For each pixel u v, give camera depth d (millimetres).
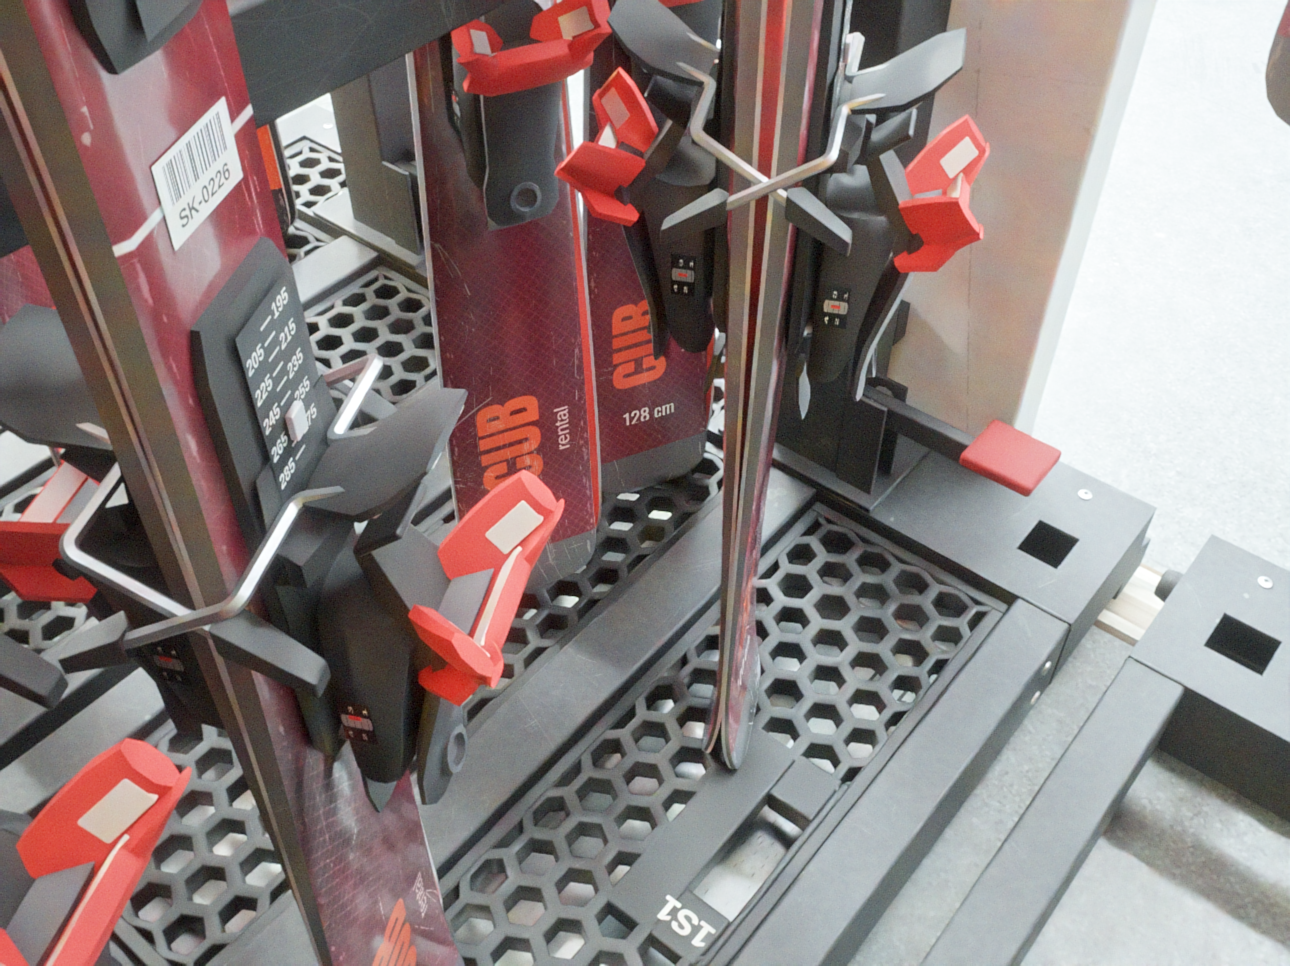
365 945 532
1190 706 839
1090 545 916
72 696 830
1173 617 870
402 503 365
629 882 745
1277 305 1292
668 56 509
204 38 288
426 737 413
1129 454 1140
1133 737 803
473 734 806
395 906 567
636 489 968
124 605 401
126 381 298
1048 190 797
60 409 361
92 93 252
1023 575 896
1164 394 1197
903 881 797
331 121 1331
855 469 937
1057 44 740
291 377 342
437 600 385
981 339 897
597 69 720
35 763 790
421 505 944
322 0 407
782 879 746
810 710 834
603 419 917
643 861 754
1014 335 877
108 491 352
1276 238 1374
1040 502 946
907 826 759
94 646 350
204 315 306
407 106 1104
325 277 1143
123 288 279
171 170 283
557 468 846
